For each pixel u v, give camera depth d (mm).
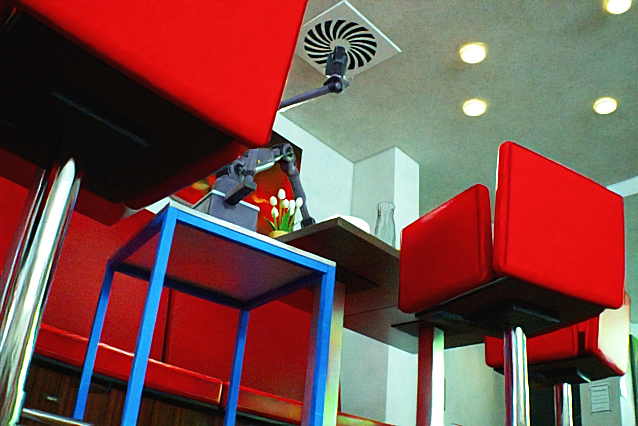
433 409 2296
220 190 1905
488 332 1656
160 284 1415
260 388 3097
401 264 1629
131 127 867
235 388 1971
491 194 4903
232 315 3172
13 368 686
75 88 814
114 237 2807
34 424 1803
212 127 875
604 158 4294
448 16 3260
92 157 919
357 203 4454
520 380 1384
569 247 1379
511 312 1407
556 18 3171
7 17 721
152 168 992
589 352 1796
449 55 3533
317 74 3800
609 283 1424
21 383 692
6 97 844
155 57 788
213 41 861
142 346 1329
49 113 821
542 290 1349
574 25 3197
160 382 2134
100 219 1846
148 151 946
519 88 3723
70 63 767
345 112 4121
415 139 4324
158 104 834
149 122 875
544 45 3365
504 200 1329
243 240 1608
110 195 1093
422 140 4327
